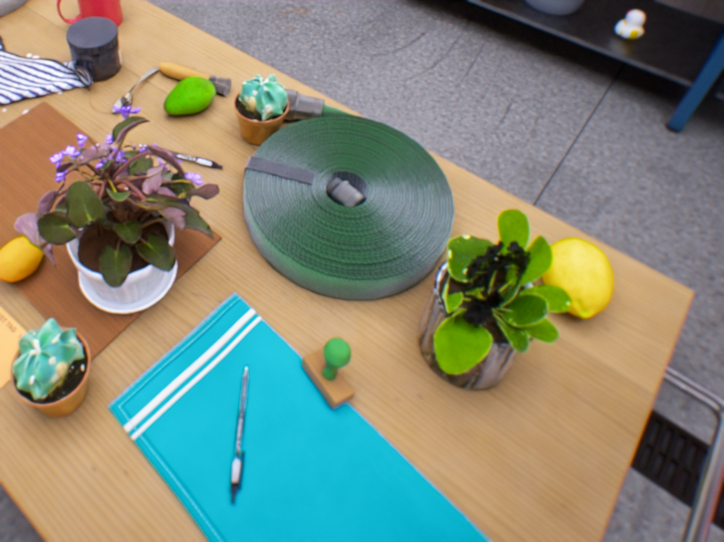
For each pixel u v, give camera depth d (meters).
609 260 0.827
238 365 0.736
